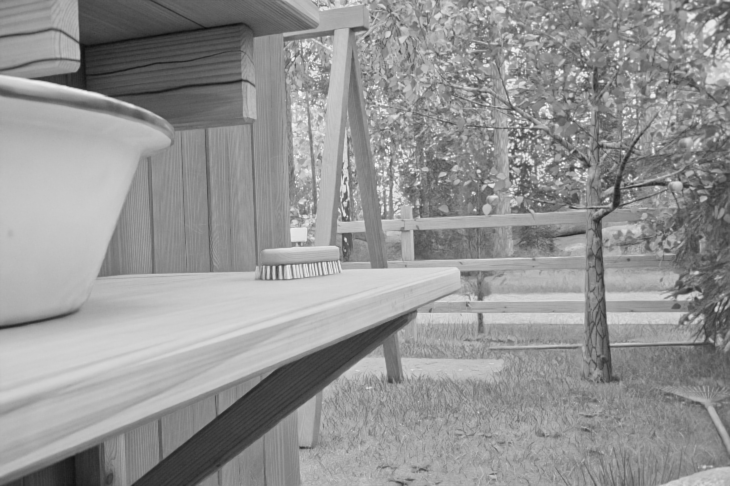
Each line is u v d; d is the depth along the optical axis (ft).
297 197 22.834
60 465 2.406
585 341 13.509
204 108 2.406
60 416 0.629
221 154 3.480
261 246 3.848
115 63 2.518
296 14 2.310
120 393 0.707
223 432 2.255
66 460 2.433
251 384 3.688
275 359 1.033
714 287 13.574
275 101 4.074
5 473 0.571
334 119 11.277
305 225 18.070
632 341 17.719
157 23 2.343
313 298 1.311
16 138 0.895
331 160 11.058
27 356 0.732
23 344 0.826
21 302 0.989
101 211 1.102
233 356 0.919
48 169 0.952
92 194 1.053
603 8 92.498
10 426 0.577
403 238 19.052
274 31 2.483
